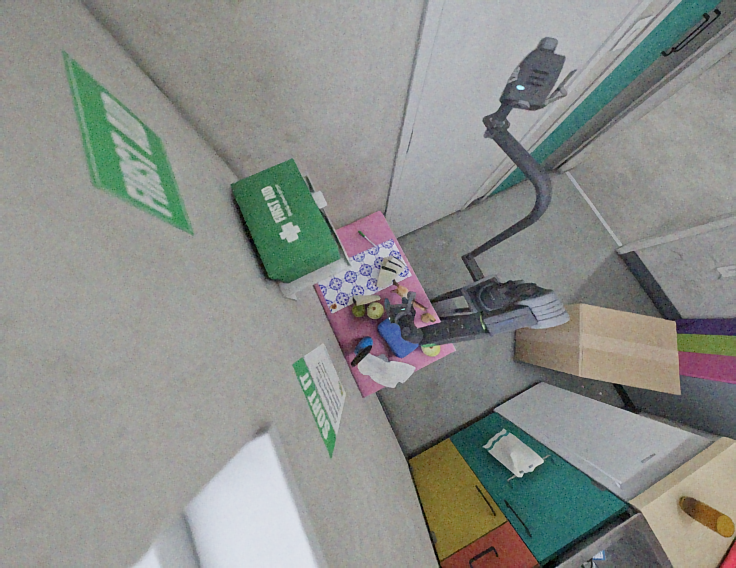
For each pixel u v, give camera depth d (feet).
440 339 1.692
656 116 6.726
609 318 3.805
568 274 5.719
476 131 2.868
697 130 6.631
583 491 2.630
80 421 0.328
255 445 0.653
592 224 5.997
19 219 0.364
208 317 0.719
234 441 0.590
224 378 0.663
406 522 2.054
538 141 3.983
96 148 0.579
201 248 0.861
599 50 2.409
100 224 0.502
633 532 2.263
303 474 0.826
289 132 1.719
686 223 6.010
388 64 1.568
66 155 0.494
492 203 6.116
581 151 5.606
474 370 5.255
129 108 0.811
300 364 1.309
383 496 1.718
